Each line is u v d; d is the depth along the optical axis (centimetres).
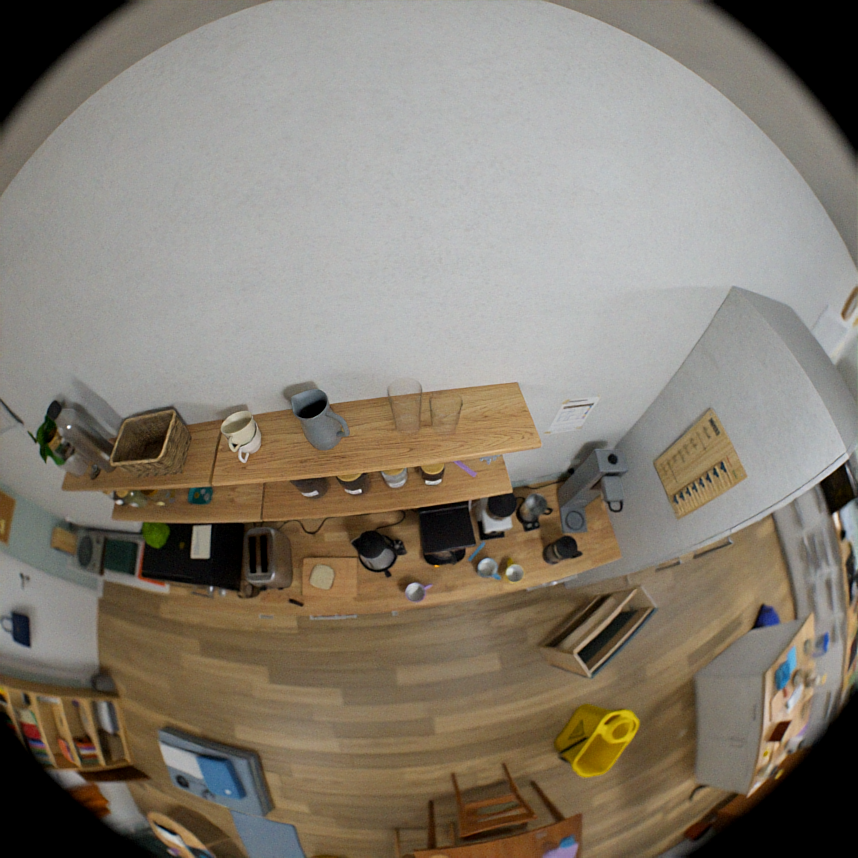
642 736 108.8
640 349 75.6
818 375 34.9
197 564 101.9
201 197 32.0
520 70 22.5
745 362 56.0
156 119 18.1
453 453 69.8
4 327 26.4
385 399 79.1
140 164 22.8
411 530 139.3
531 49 19.1
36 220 16.8
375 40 18.3
